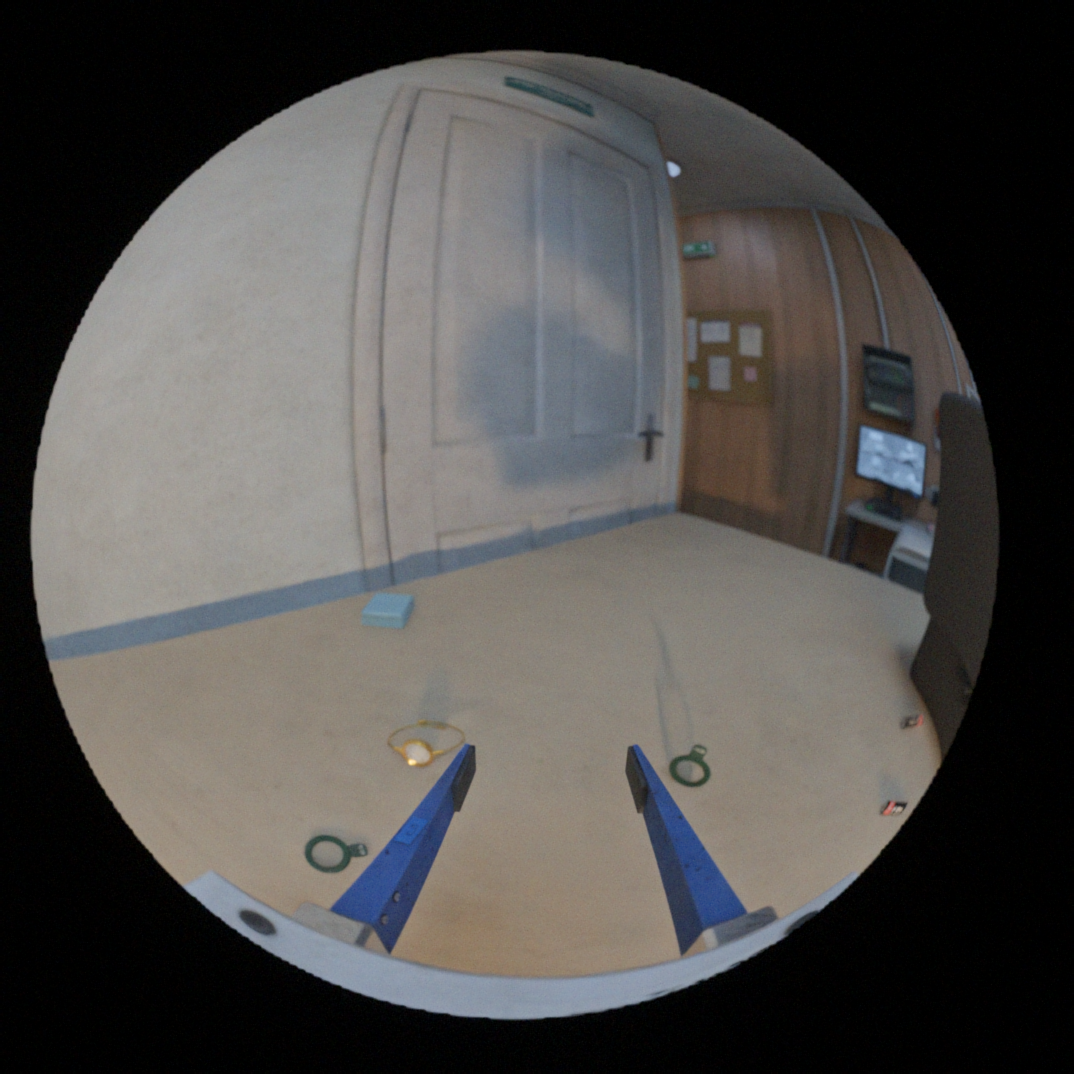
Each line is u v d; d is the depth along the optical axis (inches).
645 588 24.90
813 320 58.78
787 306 62.98
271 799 9.02
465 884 7.44
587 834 9.14
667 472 50.51
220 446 22.26
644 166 35.09
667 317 43.64
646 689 15.64
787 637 18.23
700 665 16.90
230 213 15.36
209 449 21.78
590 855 8.38
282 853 7.10
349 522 29.80
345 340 25.50
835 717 11.66
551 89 22.81
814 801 8.08
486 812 10.04
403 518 32.50
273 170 15.33
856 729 10.49
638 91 24.32
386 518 31.96
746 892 5.70
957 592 7.63
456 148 23.50
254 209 16.60
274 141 12.80
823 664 15.35
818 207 40.80
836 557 67.12
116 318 12.22
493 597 23.87
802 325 61.64
